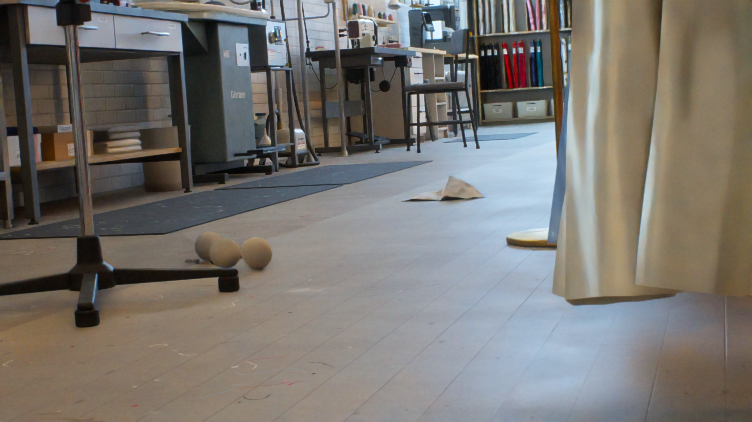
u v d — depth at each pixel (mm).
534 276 2337
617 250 1241
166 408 1461
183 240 3435
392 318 1979
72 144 4913
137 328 2035
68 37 2298
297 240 3247
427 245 2950
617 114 1229
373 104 9964
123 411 1459
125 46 4980
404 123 9684
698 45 1201
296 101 7639
